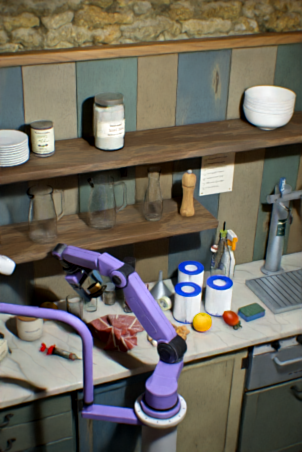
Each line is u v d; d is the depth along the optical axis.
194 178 2.690
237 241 3.153
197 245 3.077
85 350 2.165
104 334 2.693
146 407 2.251
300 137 2.692
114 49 2.459
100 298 2.959
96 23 2.508
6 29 2.397
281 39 2.699
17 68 2.399
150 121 2.695
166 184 2.861
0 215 2.640
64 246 2.453
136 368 2.578
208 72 2.690
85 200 2.748
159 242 2.989
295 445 3.241
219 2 2.652
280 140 2.662
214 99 2.757
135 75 2.577
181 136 2.645
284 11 2.775
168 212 2.785
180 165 2.843
